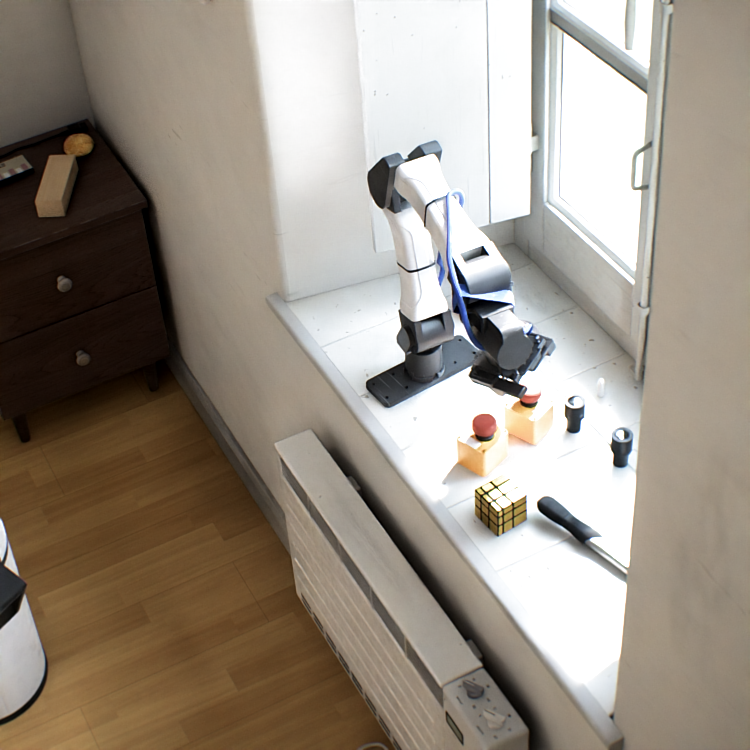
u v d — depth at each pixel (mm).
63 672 3104
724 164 1270
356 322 2610
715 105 1251
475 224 2530
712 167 1289
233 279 2945
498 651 2274
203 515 3408
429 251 2325
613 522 2210
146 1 2802
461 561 2284
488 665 2342
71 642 3163
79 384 3544
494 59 2331
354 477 2660
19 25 3398
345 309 2639
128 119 3290
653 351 1502
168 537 3366
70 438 3640
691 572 1594
